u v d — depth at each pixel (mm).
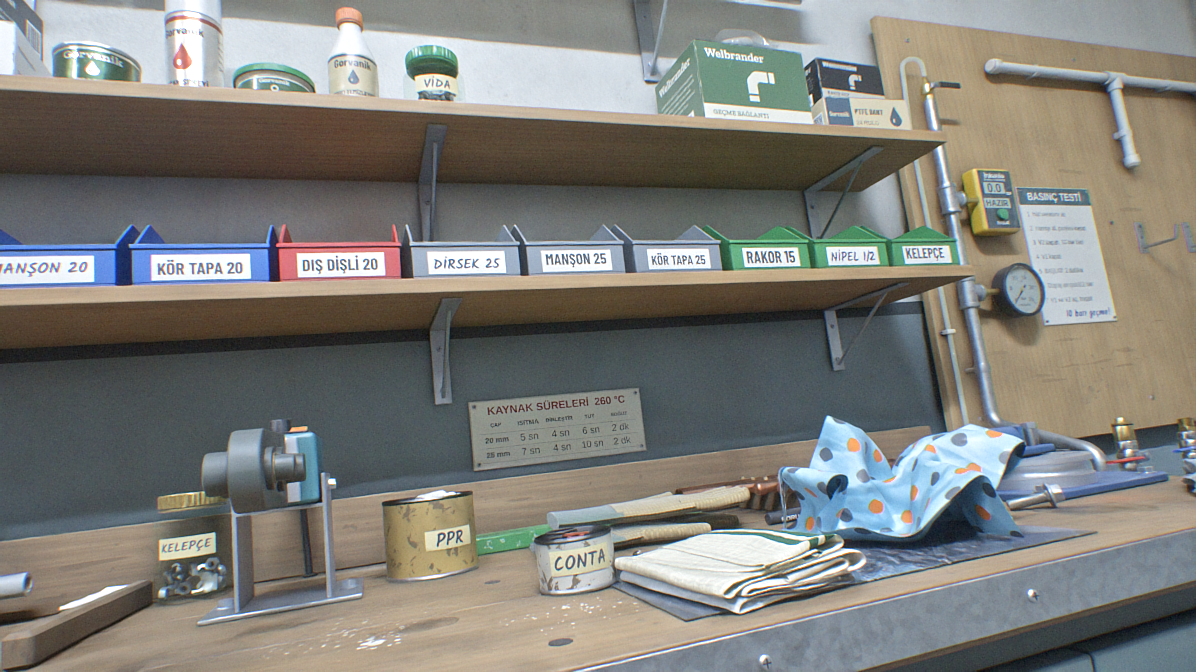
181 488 860
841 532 611
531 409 1019
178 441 868
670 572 499
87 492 828
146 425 860
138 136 804
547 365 1043
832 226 1269
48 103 718
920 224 1287
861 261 1013
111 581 799
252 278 739
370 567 870
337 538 884
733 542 541
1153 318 1453
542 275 847
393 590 681
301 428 683
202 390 887
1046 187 1417
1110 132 1517
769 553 492
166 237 905
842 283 1012
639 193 1148
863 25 1385
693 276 907
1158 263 1491
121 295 689
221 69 870
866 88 1151
